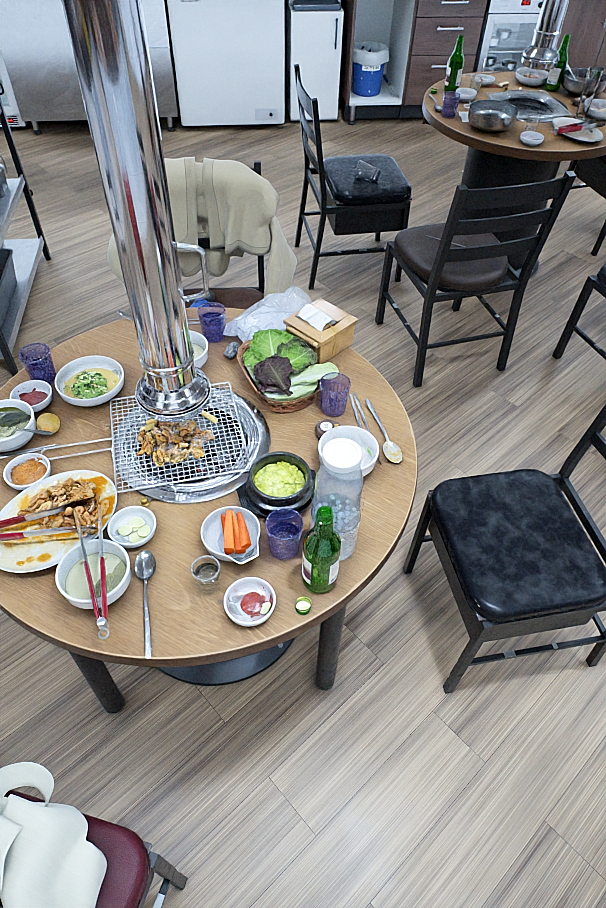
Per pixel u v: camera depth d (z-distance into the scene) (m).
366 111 4.363
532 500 1.627
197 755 1.628
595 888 1.456
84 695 1.723
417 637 1.857
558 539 1.547
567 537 1.551
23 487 1.250
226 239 2.135
